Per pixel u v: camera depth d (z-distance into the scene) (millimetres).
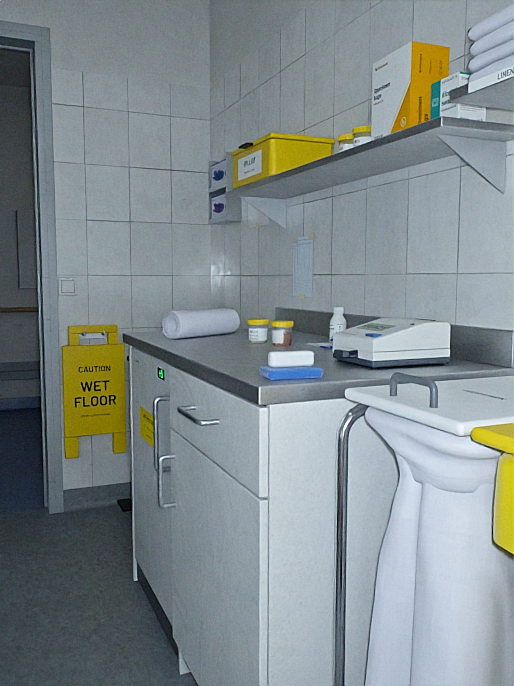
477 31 1065
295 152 1955
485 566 926
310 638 1210
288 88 2301
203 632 1484
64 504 2979
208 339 1969
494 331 1390
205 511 1437
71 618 2046
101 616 2058
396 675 1060
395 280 1746
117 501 2892
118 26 2882
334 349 1466
